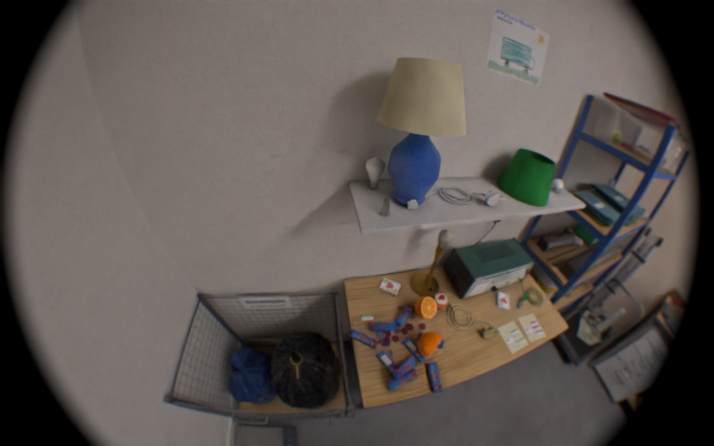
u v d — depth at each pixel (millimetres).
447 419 1000
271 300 1014
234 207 714
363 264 997
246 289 1008
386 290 948
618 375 701
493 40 476
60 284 266
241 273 929
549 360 1182
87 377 254
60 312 245
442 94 372
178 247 784
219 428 770
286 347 912
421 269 1065
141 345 512
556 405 864
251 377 935
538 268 1058
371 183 656
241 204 711
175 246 779
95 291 382
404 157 502
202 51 411
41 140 219
